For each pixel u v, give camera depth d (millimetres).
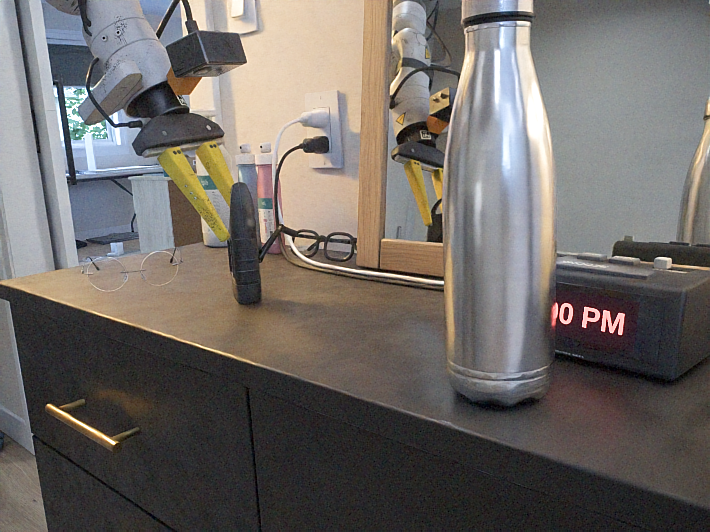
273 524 544
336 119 940
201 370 560
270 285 762
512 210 363
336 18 910
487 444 364
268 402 515
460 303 389
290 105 1006
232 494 579
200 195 663
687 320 413
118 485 747
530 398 396
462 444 376
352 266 845
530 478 348
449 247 391
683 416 375
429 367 473
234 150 1122
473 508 392
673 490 301
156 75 661
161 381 630
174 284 796
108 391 717
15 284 847
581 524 344
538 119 363
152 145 642
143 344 619
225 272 851
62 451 850
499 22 357
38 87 1931
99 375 725
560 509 351
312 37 948
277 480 527
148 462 683
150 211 4143
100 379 726
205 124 715
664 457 331
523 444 352
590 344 452
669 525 301
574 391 417
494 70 360
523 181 361
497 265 370
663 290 416
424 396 422
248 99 1071
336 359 501
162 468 663
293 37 974
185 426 614
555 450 344
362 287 728
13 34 1885
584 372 448
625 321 433
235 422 554
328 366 486
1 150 1893
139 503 717
